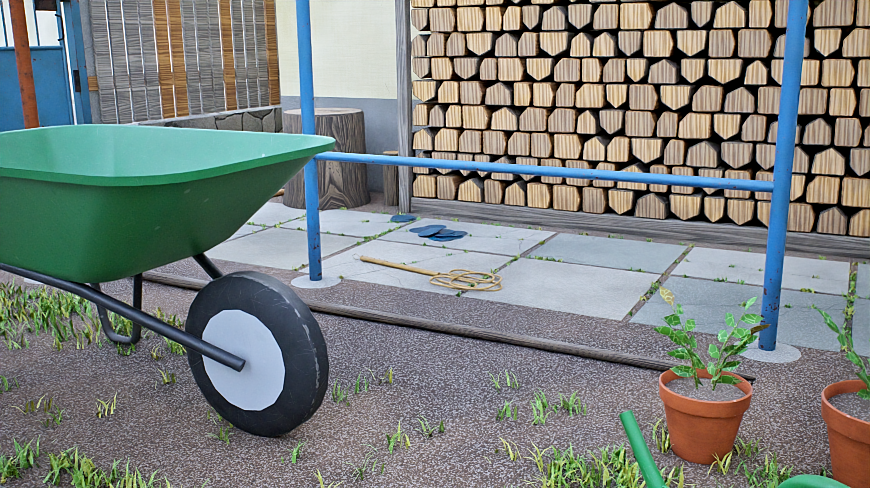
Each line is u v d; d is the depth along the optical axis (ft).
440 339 7.217
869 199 9.492
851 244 9.663
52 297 8.170
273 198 13.570
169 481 4.955
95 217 4.634
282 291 5.162
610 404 5.920
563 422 5.654
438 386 6.253
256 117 19.208
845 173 9.882
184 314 7.937
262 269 9.442
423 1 11.564
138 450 5.331
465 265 9.493
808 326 7.420
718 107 10.040
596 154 10.878
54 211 4.764
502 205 11.688
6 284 8.967
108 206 4.543
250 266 9.570
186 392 6.193
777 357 6.714
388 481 4.929
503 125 11.413
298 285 8.808
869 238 9.623
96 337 7.217
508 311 7.926
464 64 11.465
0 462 5.075
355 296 8.430
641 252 9.976
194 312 5.458
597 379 6.350
